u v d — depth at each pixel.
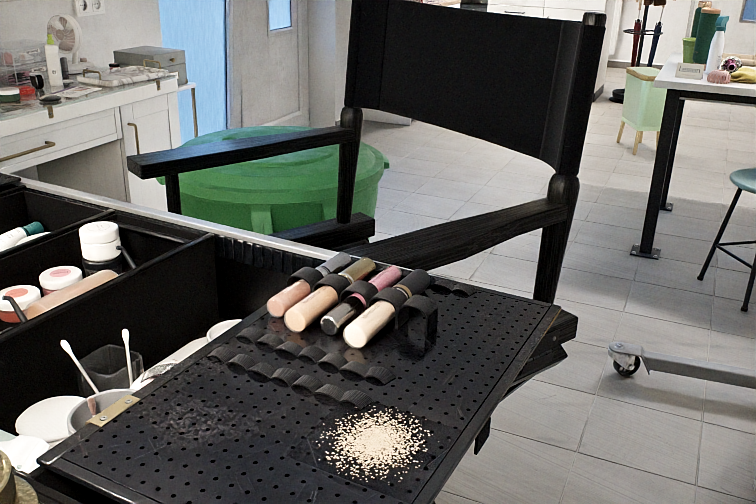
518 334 0.551
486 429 0.469
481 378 0.495
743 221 3.681
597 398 2.247
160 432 0.435
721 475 1.937
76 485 0.441
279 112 4.814
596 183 4.190
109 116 2.447
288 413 0.455
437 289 0.617
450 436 0.438
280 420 0.448
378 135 5.061
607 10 5.987
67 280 0.701
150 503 0.381
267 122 4.705
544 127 1.069
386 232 3.441
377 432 0.438
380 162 1.979
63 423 0.554
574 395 2.258
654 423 2.137
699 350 2.521
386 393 0.484
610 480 1.910
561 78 1.024
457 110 1.201
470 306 0.590
